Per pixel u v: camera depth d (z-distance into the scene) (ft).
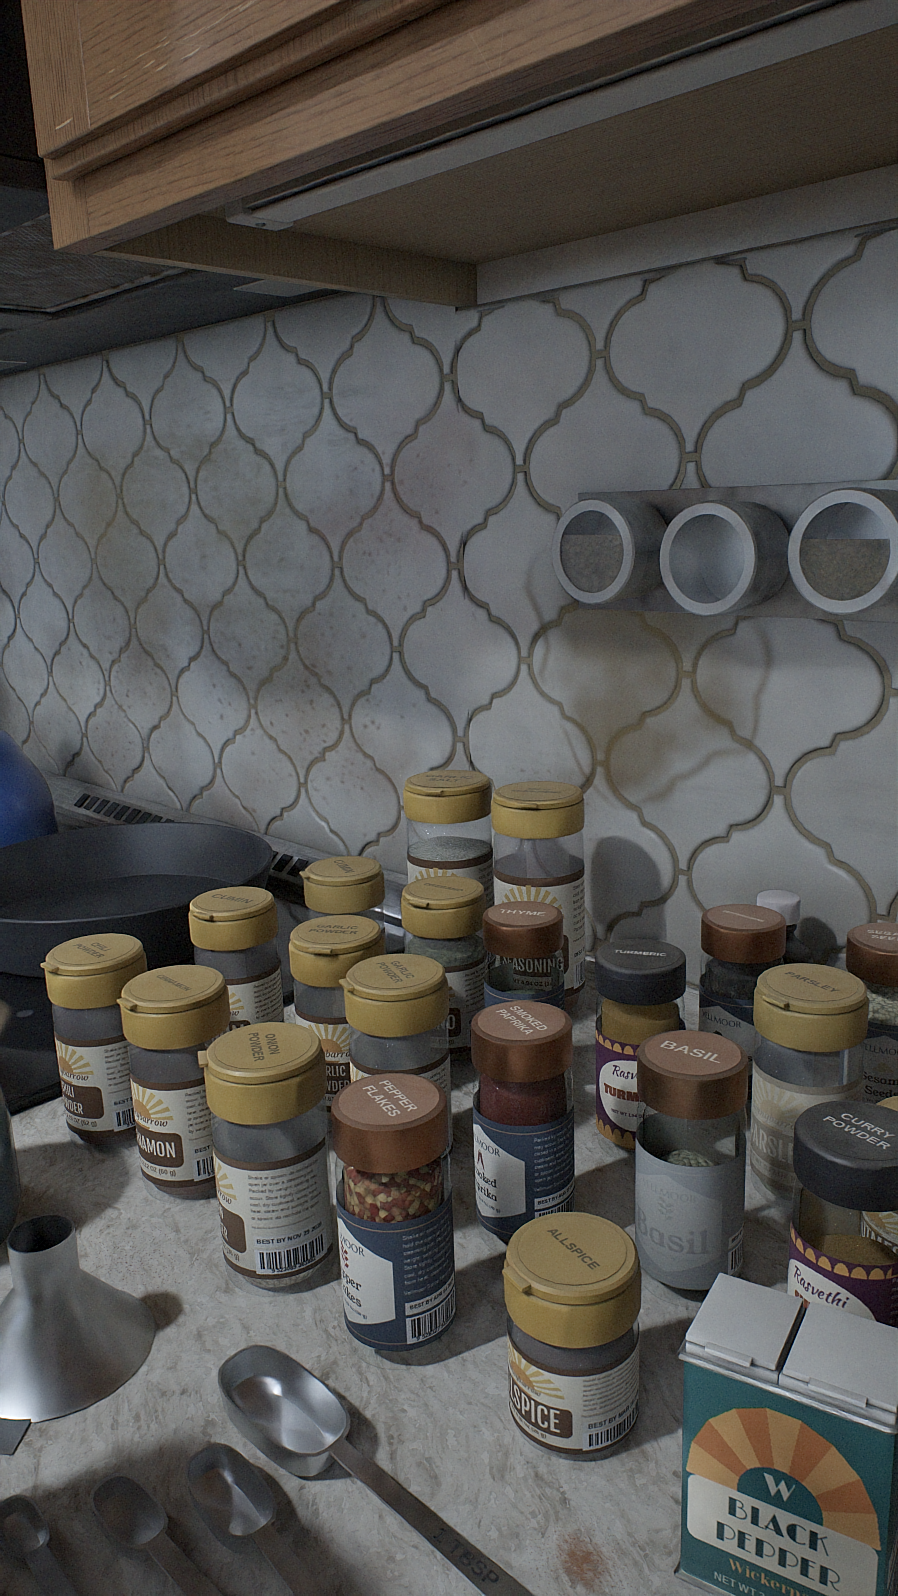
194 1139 1.756
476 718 2.806
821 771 2.178
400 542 2.871
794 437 2.080
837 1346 1.047
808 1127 1.306
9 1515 1.221
